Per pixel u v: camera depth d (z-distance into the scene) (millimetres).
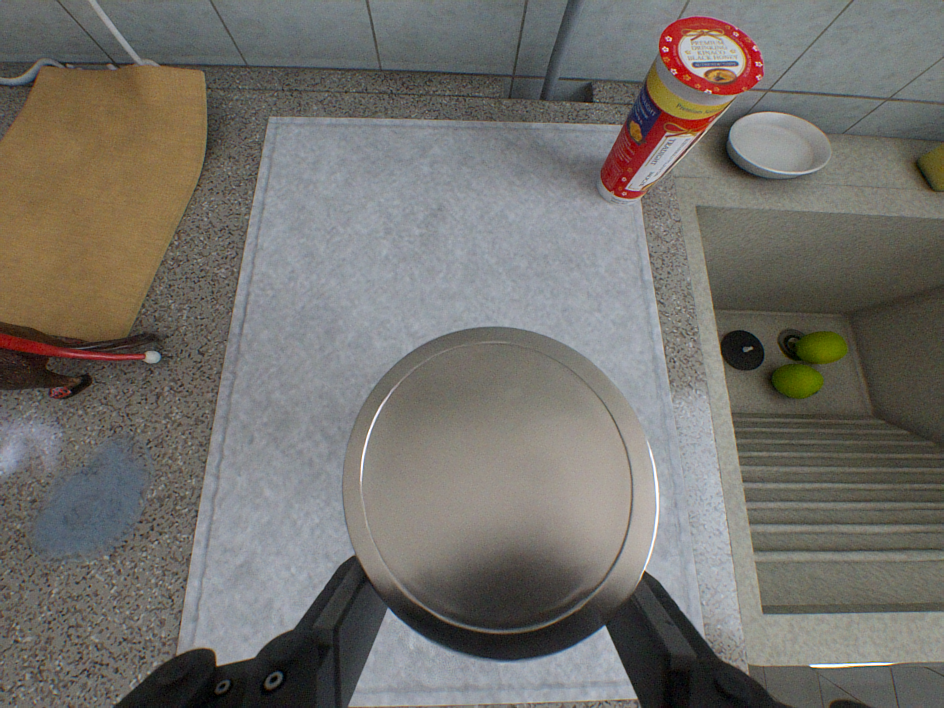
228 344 255
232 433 239
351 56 313
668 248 286
